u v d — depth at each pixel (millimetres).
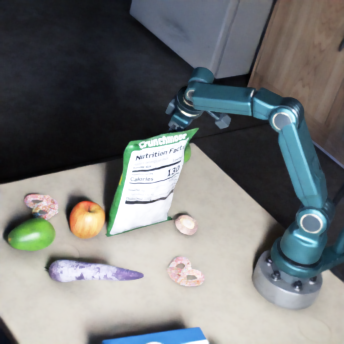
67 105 3632
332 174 3697
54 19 4289
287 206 3405
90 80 3861
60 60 3948
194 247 1849
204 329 1646
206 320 1668
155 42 4354
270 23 3868
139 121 3669
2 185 1864
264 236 1945
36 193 1870
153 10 4291
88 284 1671
